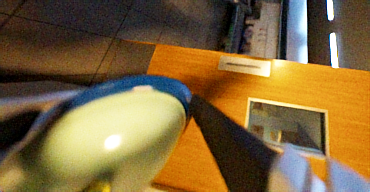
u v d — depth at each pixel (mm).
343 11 1588
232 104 585
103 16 629
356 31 1339
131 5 758
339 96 570
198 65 646
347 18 1500
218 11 2347
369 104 554
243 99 589
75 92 139
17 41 411
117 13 689
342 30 1563
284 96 582
